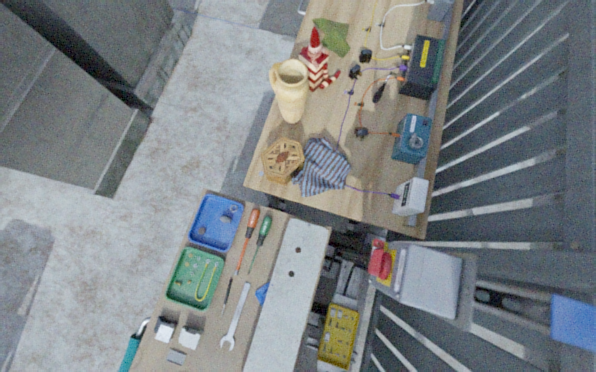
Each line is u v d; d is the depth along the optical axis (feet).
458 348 2.204
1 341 4.638
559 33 2.117
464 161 2.934
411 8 3.231
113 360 4.533
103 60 4.464
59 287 4.870
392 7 3.240
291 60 2.116
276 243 2.611
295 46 3.100
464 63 3.643
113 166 5.104
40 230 5.165
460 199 2.798
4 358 4.565
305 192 2.543
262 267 2.551
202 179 5.404
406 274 1.185
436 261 1.195
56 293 4.843
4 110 3.185
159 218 5.196
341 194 2.604
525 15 2.699
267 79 6.040
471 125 3.020
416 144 2.396
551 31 2.209
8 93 3.180
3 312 4.767
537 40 2.344
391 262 1.363
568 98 1.763
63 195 5.353
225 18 6.544
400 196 2.417
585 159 1.533
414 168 2.633
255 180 2.656
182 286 2.506
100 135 4.667
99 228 5.159
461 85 3.540
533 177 1.960
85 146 4.434
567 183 1.598
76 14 3.765
